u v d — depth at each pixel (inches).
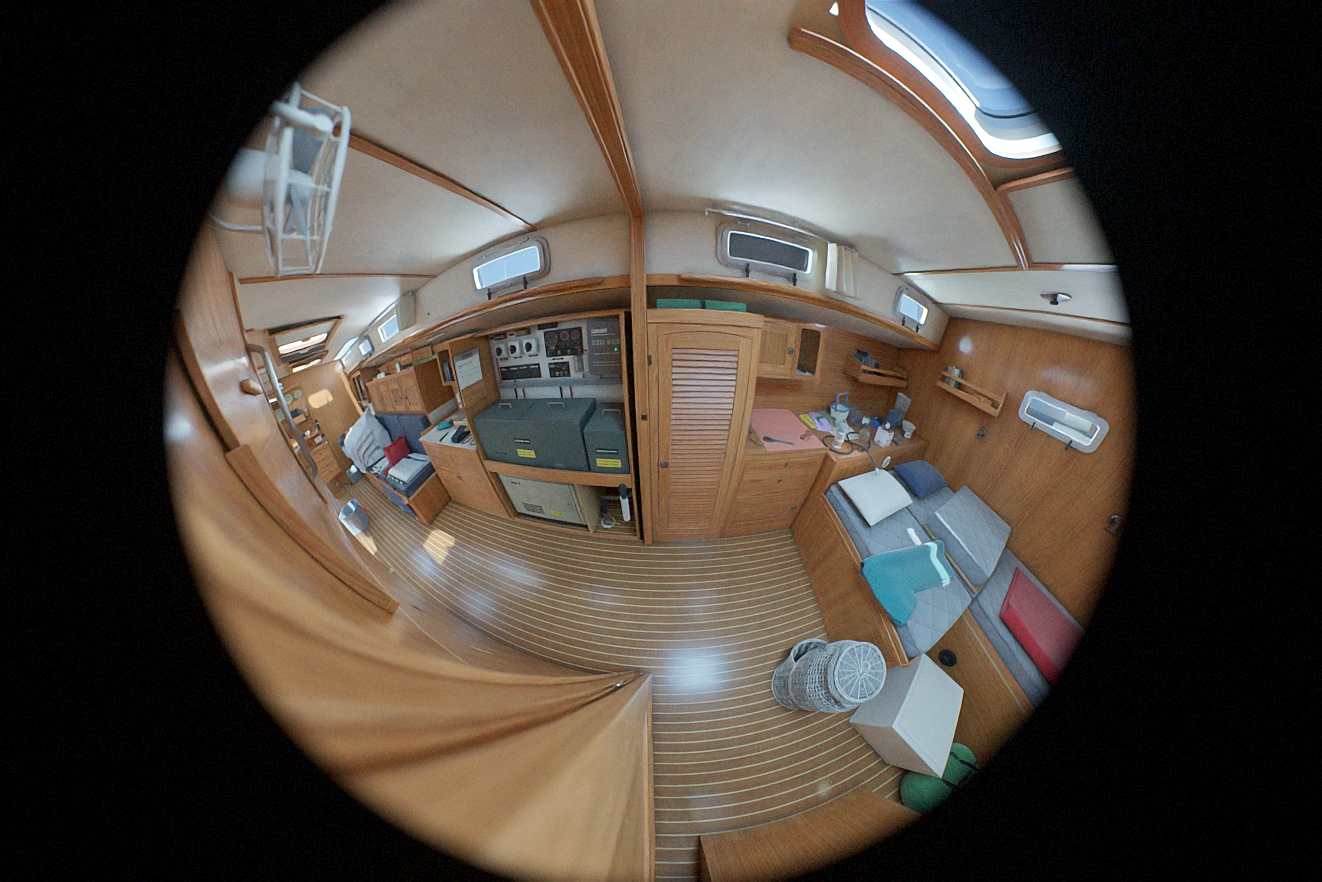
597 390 54.49
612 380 52.05
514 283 33.22
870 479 32.37
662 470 44.90
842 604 22.18
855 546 26.30
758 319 31.00
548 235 28.13
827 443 45.41
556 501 54.60
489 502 56.90
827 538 35.68
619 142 8.17
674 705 15.30
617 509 67.53
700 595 40.22
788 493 47.95
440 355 53.72
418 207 7.88
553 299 38.63
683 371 36.22
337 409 37.86
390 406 54.37
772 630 27.72
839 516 34.18
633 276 28.62
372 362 41.34
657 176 16.45
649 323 33.04
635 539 56.75
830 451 42.34
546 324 46.77
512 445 46.66
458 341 37.84
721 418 39.45
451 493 59.11
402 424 52.72
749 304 44.02
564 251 30.49
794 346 43.44
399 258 14.10
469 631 15.77
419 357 54.24
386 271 14.47
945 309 19.16
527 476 48.81
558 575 44.34
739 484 46.68
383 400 53.47
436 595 26.26
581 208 23.13
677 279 33.49
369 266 9.96
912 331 27.68
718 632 30.50
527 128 5.60
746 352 33.93
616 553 52.51
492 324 51.07
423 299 31.79
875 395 58.03
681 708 14.54
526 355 51.22
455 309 35.43
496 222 19.94
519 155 8.57
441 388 60.63
